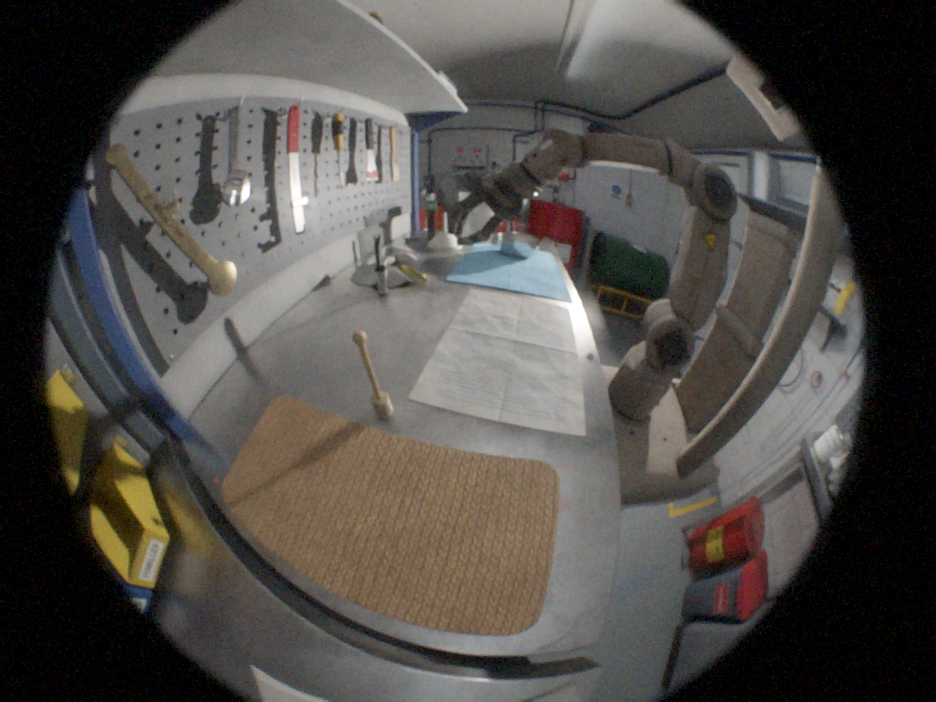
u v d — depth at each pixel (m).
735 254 0.592
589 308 2.260
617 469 0.181
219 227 0.195
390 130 0.485
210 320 0.219
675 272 0.197
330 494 0.164
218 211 0.169
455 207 0.328
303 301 0.467
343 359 0.317
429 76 0.277
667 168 0.112
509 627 0.067
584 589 0.085
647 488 0.206
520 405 0.259
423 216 2.077
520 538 0.140
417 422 0.243
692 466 0.172
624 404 0.295
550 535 0.137
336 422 0.230
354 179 0.490
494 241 0.832
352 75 0.200
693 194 0.109
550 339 0.356
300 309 0.437
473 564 0.123
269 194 0.264
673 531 0.477
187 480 0.094
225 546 0.063
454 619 0.078
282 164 0.253
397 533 0.144
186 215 0.107
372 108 0.407
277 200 0.290
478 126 1.717
